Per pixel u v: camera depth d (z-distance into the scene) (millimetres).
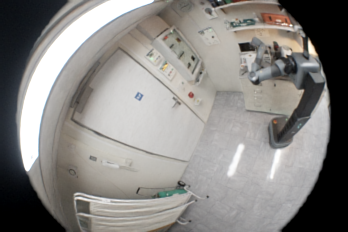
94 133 731
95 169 713
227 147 1498
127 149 997
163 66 1120
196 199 1317
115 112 879
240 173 1121
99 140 786
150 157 1227
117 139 921
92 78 660
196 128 1822
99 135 767
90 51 380
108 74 762
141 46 915
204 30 935
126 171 1012
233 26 580
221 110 1922
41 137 148
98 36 321
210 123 1967
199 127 1887
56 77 183
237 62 1195
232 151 1402
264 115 1227
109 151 867
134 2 226
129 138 1013
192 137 1780
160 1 436
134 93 985
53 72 132
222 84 1901
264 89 836
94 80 680
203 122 1960
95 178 735
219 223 768
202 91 1802
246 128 1400
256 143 1164
